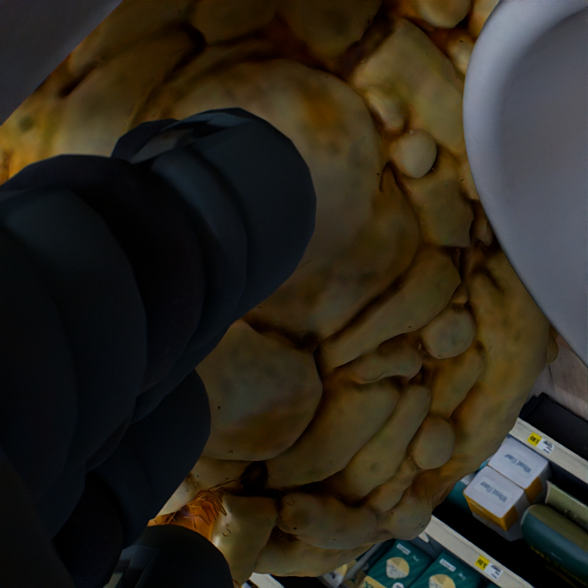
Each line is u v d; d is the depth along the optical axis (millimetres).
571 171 104
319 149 109
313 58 113
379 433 131
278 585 2514
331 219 111
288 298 114
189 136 54
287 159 57
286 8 109
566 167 103
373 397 126
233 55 106
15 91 55
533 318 138
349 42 111
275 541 140
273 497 130
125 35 100
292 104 107
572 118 98
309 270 113
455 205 124
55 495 55
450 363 136
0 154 101
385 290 122
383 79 114
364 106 114
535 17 74
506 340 138
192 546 92
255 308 113
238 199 51
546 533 2449
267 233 53
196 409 87
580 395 2547
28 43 51
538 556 2579
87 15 57
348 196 112
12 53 50
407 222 120
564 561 2447
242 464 125
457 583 2445
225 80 105
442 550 2507
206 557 93
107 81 100
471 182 123
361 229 115
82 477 58
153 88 102
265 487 129
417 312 124
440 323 129
